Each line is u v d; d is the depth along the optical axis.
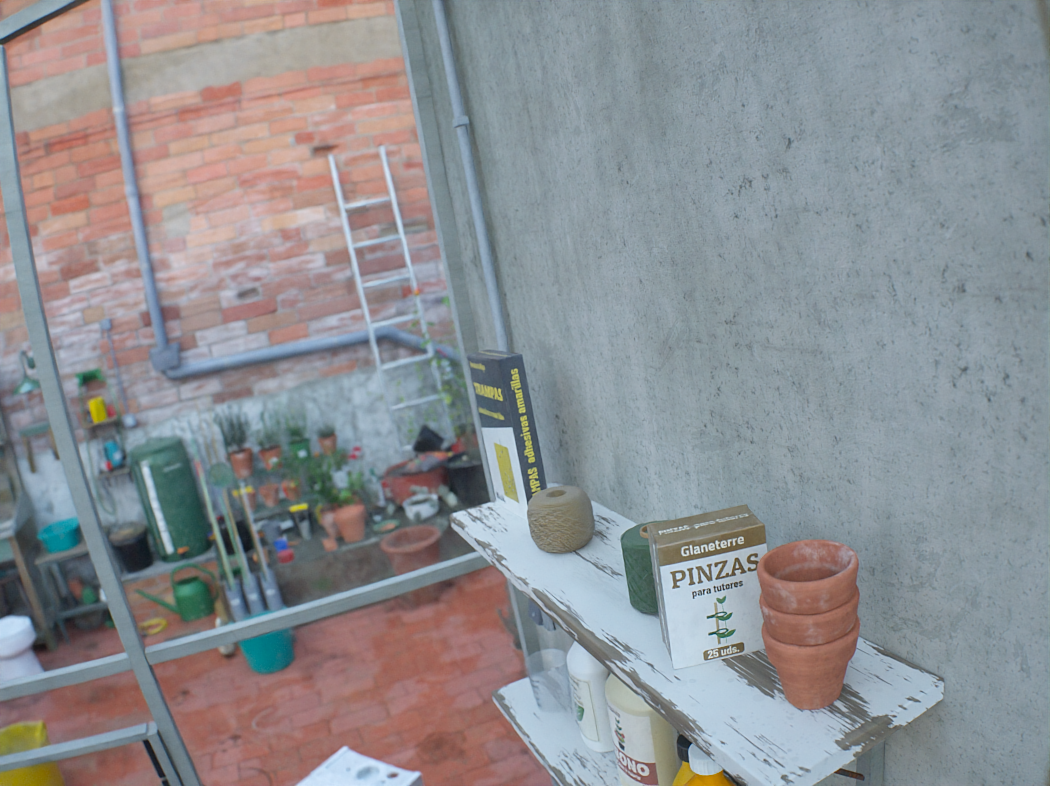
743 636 0.579
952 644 0.471
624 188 0.749
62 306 4.734
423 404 5.785
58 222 4.651
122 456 4.994
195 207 5.008
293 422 5.219
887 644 0.539
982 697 0.447
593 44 0.724
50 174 4.585
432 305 5.730
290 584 4.403
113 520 5.007
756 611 0.575
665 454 0.807
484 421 1.026
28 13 0.960
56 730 3.407
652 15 0.621
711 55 0.567
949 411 0.441
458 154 1.173
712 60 0.568
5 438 4.593
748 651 0.582
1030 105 0.332
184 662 4.094
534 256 1.000
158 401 5.062
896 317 0.468
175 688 3.794
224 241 5.122
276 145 5.170
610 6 0.676
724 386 0.677
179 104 4.870
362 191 5.443
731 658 0.582
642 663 0.605
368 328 5.303
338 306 5.470
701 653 0.581
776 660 0.486
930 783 0.507
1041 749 0.398
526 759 2.853
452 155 1.200
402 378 5.703
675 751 0.784
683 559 0.565
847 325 0.515
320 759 3.036
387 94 5.416
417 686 3.543
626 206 0.755
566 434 1.048
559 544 0.846
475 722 3.170
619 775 0.848
